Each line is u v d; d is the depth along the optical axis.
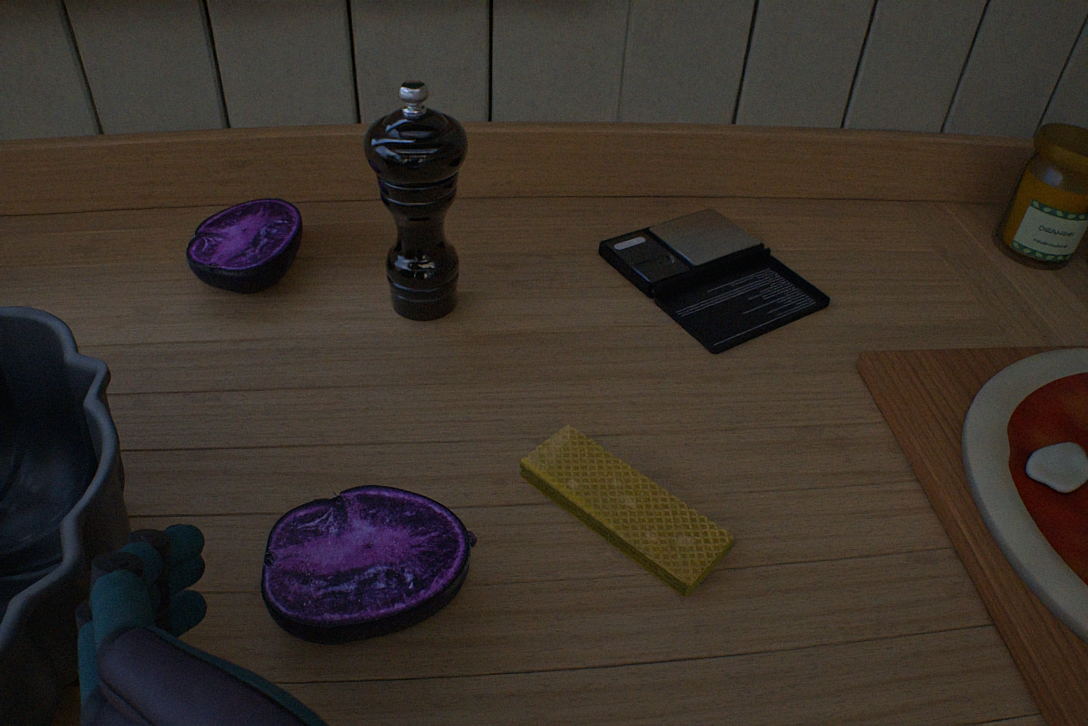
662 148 0.608
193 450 0.418
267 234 0.515
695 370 0.483
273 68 0.552
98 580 0.199
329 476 0.409
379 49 0.551
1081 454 0.406
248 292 0.502
